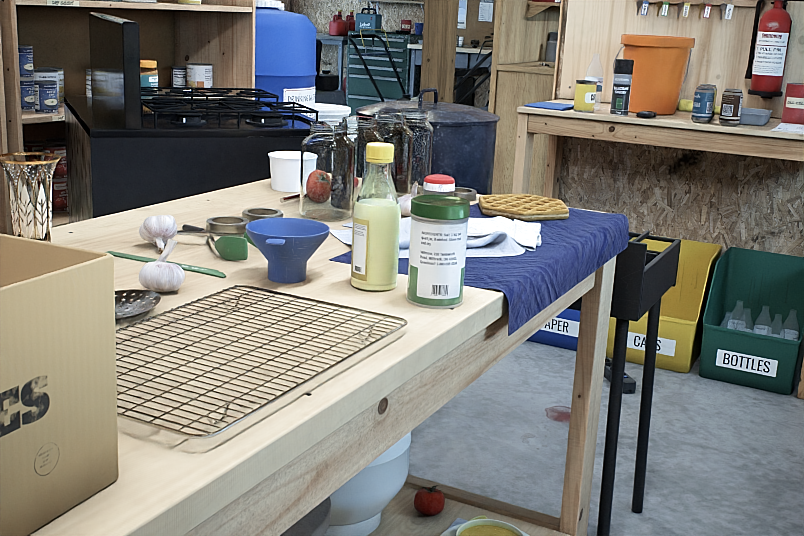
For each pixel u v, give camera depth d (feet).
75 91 11.924
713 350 11.378
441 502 6.728
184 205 5.998
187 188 8.165
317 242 4.408
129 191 7.985
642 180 12.922
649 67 11.469
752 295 12.382
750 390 11.195
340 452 3.431
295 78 13.642
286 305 4.157
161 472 2.664
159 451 2.784
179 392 3.199
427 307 4.218
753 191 12.313
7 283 2.616
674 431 9.974
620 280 6.757
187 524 2.577
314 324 3.756
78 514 2.434
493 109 20.676
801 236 12.163
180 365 3.283
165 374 3.221
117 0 10.742
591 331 6.270
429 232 4.140
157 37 13.051
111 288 2.462
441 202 4.185
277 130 8.339
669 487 8.786
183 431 2.797
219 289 4.333
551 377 11.254
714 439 9.839
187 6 11.566
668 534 7.992
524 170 12.020
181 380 3.298
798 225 12.153
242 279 4.503
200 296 4.219
